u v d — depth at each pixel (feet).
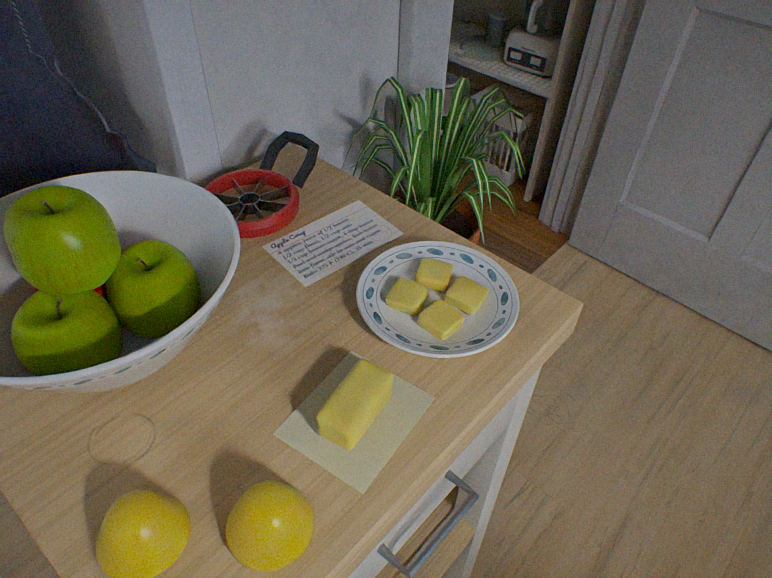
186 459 1.421
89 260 1.381
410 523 1.712
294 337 1.700
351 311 1.777
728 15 4.450
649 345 5.595
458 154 2.701
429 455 1.442
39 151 2.366
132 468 1.402
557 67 6.023
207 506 1.340
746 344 5.632
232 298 1.805
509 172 7.257
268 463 1.418
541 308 1.804
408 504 1.439
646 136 5.367
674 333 5.710
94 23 2.105
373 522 1.323
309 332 1.715
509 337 1.718
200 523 1.312
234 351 1.659
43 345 1.359
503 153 7.929
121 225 1.789
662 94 5.085
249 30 2.177
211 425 1.489
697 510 4.455
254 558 1.215
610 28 5.209
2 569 4.057
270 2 2.186
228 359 1.638
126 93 2.227
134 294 1.487
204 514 1.327
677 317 5.862
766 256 5.167
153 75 2.004
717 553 4.234
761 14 4.305
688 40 4.754
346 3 2.464
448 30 2.973
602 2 5.182
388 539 1.615
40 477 1.382
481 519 2.696
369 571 1.631
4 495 1.355
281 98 2.452
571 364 5.412
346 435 1.377
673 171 5.368
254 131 2.431
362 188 2.230
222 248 1.629
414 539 2.707
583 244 6.436
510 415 2.015
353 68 2.685
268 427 1.488
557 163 6.356
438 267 1.837
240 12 2.113
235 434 1.472
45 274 1.359
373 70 2.794
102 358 1.458
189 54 1.972
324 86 2.604
